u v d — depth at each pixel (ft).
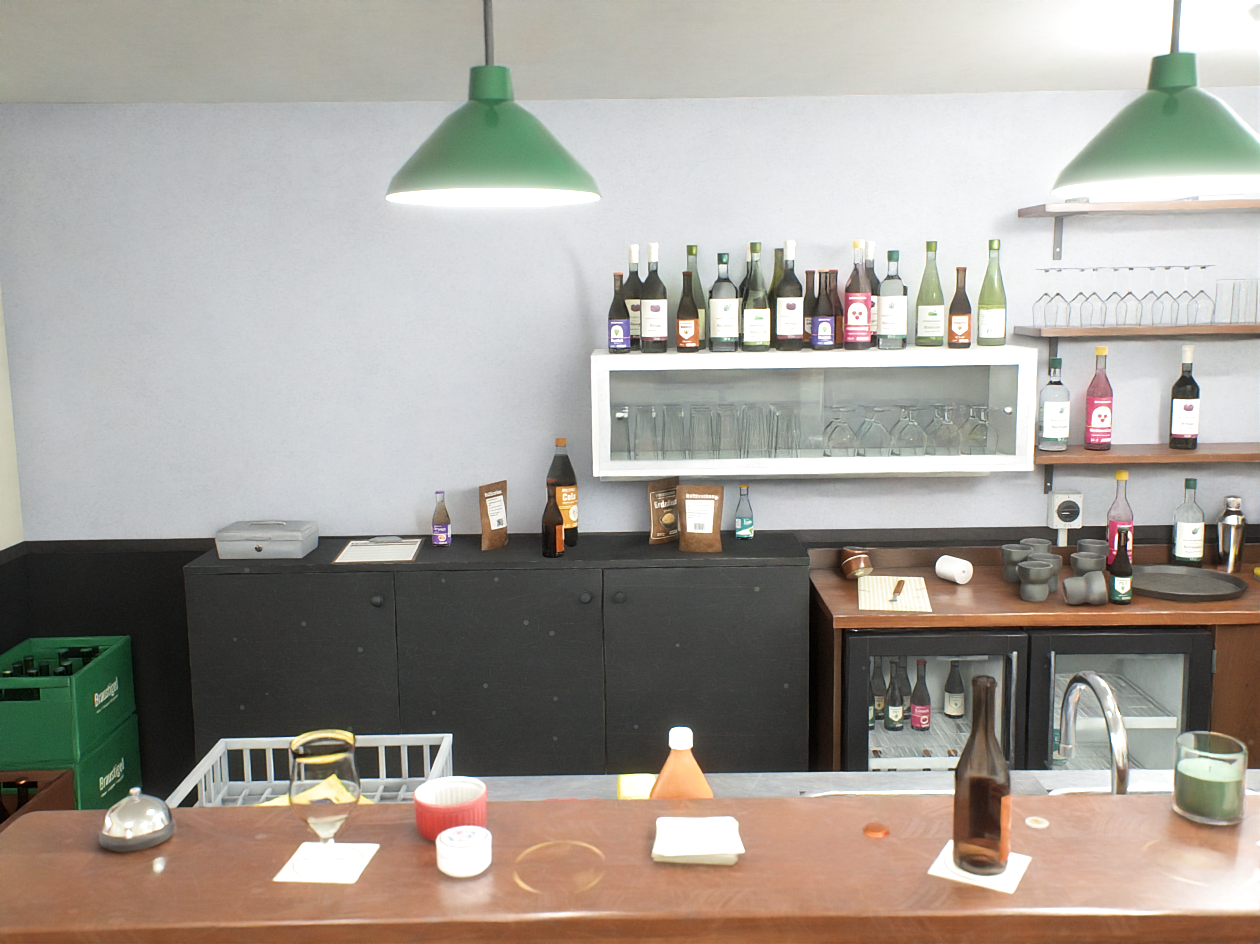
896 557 12.276
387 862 4.688
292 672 11.310
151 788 12.672
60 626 12.419
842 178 11.794
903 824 4.955
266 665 11.299
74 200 11.805
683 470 10.962
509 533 12.280
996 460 10.956
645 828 4.943
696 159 11.763
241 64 9.742
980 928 4.284
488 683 11.332
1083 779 7.027
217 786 6.810
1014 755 10.674
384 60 9.606
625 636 11.270
